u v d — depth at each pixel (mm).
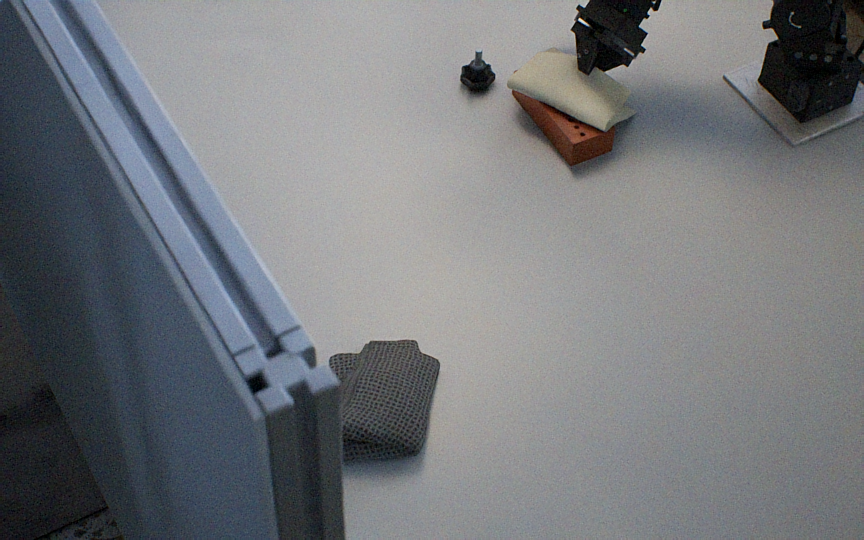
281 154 1922
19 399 2566
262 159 1916
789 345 1732
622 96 1938
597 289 1783
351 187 1886
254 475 745
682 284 1790
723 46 2075
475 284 1785
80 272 1062
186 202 797
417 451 1606
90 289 1047
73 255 1062
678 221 1857
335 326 1739
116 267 901
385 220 1850
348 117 1969
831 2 1853
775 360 1718
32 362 2617
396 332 1735
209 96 1991
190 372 802
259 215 1852
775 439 1646
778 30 1890
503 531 1564
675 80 2027
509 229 1844
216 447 817
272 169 1904
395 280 1787
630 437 1645
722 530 1570
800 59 1928
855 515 1584
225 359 718
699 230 1848
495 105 1989
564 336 1735
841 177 1912
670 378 1698
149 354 911
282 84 2009
